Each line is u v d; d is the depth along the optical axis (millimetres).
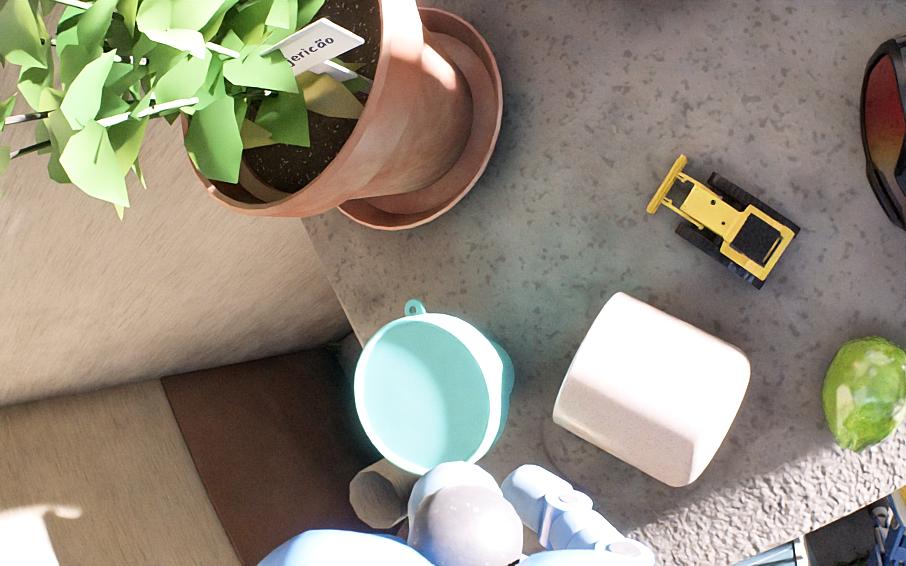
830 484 269
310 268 952
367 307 411
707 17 287
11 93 322
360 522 1264
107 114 167
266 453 1163
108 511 823
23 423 775
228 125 184
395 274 398
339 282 423
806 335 274
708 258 298
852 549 933
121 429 927
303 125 233
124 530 828
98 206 498
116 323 742
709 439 230
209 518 977
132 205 530
